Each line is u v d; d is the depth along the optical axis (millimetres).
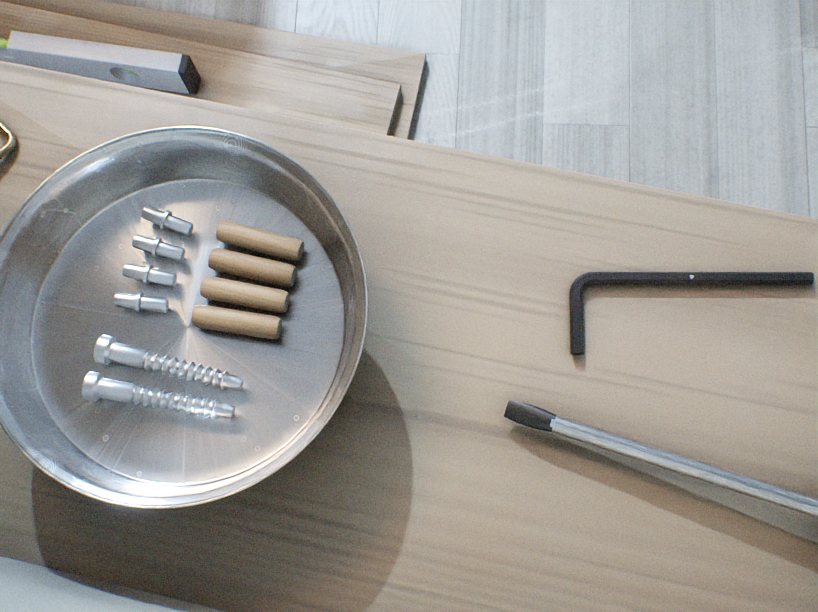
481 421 383
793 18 1250
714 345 386
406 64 1241
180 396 369
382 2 1281
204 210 396
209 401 370
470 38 1263
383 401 386
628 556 369
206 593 372
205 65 1235
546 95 1240
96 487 350
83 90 424
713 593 364
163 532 378
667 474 375
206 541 377
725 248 395
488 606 366
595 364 386
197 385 379
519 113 1235
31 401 373
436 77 1252
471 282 396
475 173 407
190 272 390
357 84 1219
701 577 366
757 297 390
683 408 381
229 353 381
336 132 415
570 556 369
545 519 373
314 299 385
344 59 1246
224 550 376
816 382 381
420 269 399
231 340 383
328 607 369
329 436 384
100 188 390
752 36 1246
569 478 376
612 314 391
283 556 374
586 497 374
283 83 1224
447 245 401
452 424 383
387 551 373
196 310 376
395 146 412
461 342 391
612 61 1247
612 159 1215
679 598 364
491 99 1242
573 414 382
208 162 390
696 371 384
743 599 363
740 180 1202
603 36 1256
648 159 1213
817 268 392
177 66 1178
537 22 1264
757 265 393
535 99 1239
